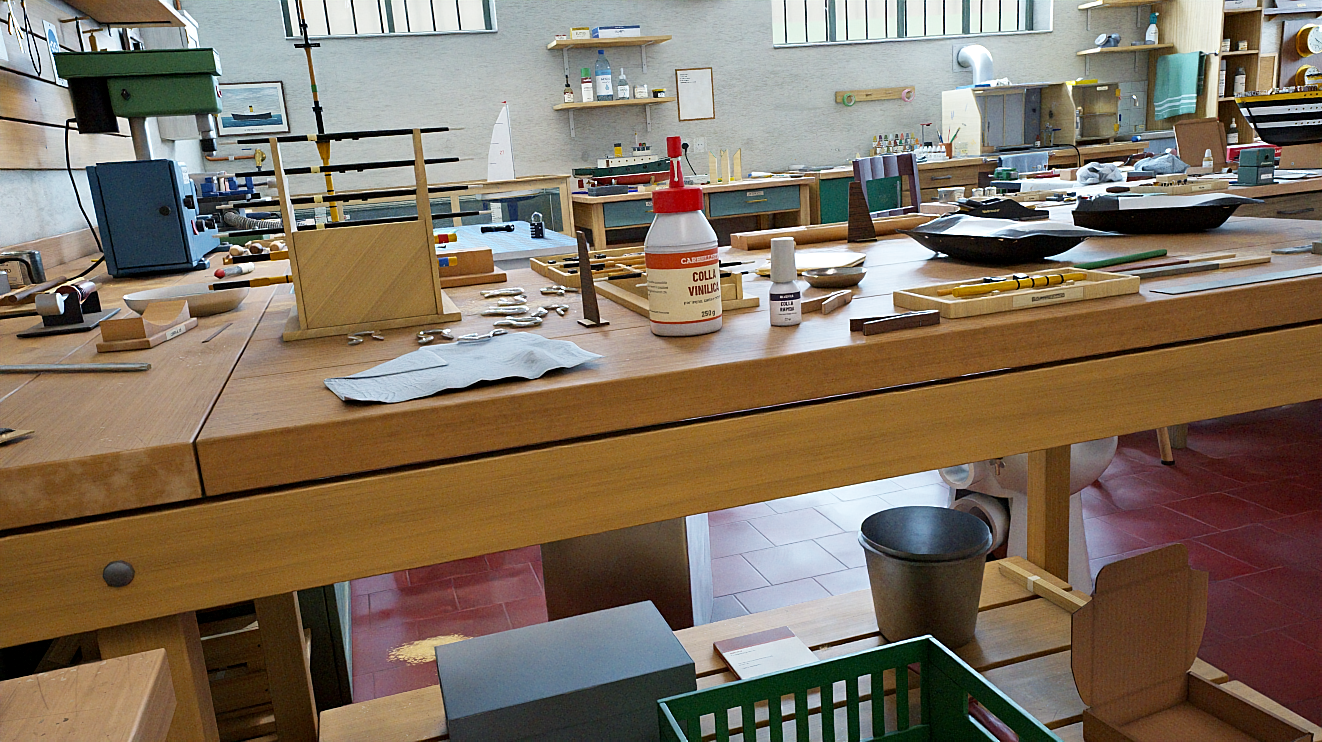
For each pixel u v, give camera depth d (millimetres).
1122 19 6003
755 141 5452
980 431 793
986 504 1972
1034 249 1067
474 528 681
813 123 5535
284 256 1068
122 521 612
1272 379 875
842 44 5483
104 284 1622
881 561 1458
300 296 942
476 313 1031
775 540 2537
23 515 593
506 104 4636
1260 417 3228
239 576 640
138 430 650
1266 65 6363
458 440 664
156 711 444
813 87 5493
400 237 961
